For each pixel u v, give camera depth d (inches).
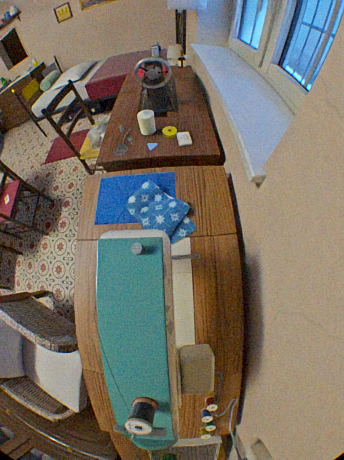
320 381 3.31
